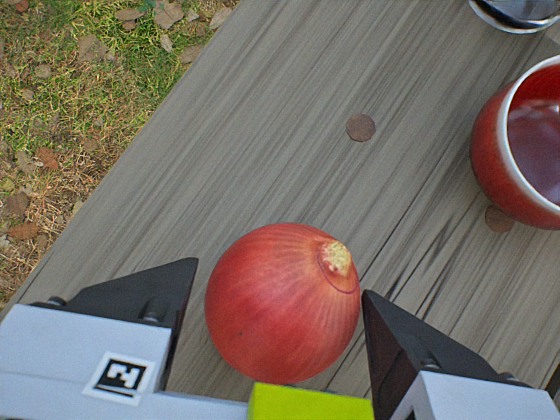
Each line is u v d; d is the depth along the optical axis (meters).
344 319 0.174
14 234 1.012
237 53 0.260
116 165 0.248
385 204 0.247
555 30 0.265
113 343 0.113
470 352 0.152
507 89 0.209
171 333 0.124
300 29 0.263
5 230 1.017
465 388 0.127
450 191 0.248
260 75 0.258
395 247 0.243
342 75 0.259
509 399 0.127
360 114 0.254
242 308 0.168
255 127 0.253
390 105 0.256
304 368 0.172
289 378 0.176
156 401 0.101
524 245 0.244
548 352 0.235
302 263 0.168
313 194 0.247
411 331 0.159
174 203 0.245
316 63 0.260
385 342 0.158
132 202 0.245
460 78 0.260
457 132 0.254
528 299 0.239
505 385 0.132
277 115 0.254
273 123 0.254
